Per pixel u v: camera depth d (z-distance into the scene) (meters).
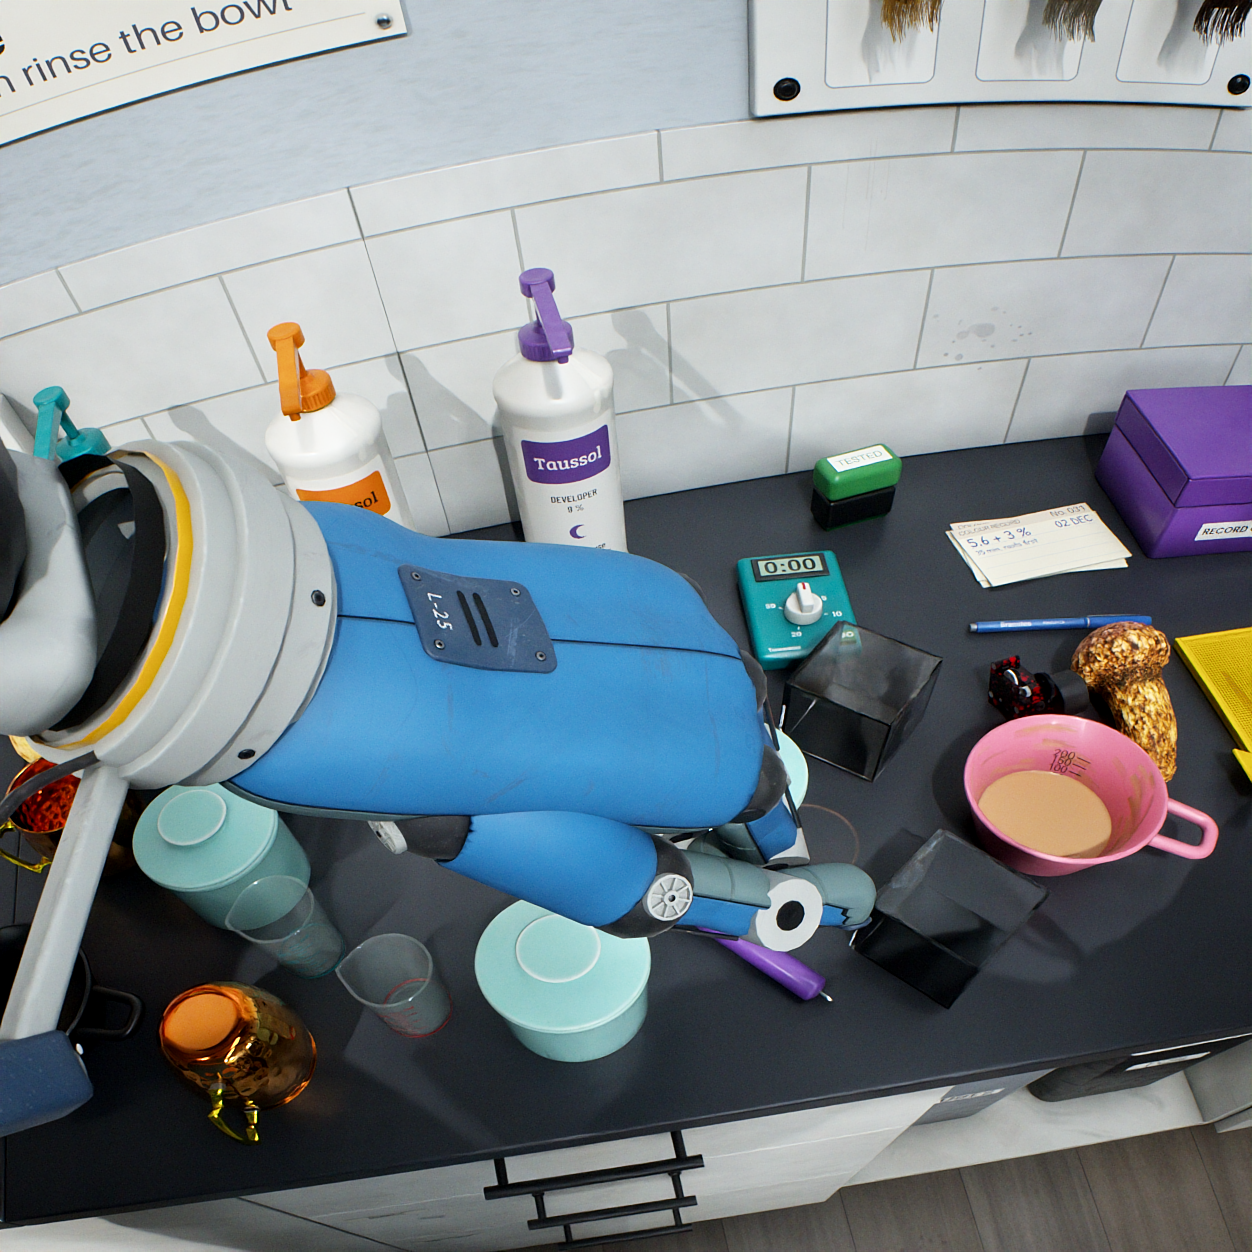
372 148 0.538
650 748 0.271
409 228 0.592
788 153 0.558
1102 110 0.516
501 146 0.547
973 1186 1.462
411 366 0.700
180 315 0.629
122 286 0.599
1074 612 0.748
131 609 0.189
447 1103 0.672
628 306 0.670
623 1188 0.997
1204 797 0.673
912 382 0.756
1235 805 0.667
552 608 0.270
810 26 0.462
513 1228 1.195
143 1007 0.676
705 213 0.601
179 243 0.576
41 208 0.537
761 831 0.334
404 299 0.645
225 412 0.715
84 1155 0.697
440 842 0.276
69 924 0.205
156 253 0.580
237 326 0.646
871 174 0.575
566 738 0.259
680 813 0.289
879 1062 0.639
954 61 0.483
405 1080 0.683
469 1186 0.867
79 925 0.206
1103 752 0.649
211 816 0.665
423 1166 0.673
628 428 0.781
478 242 0.608
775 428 0.795
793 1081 0.643
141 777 0.220
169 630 0.193
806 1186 1.189
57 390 0.590
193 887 0.666
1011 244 0.630
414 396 0.727
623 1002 0.588
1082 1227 1.415
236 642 0.197
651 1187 1.017
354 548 0.242
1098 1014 0.628
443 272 0.627
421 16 0.454
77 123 0.485
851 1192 1.487
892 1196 1.476
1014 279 0.661
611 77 0.505
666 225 0.608
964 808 0.697
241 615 0.195
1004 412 0.791
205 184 0.544
